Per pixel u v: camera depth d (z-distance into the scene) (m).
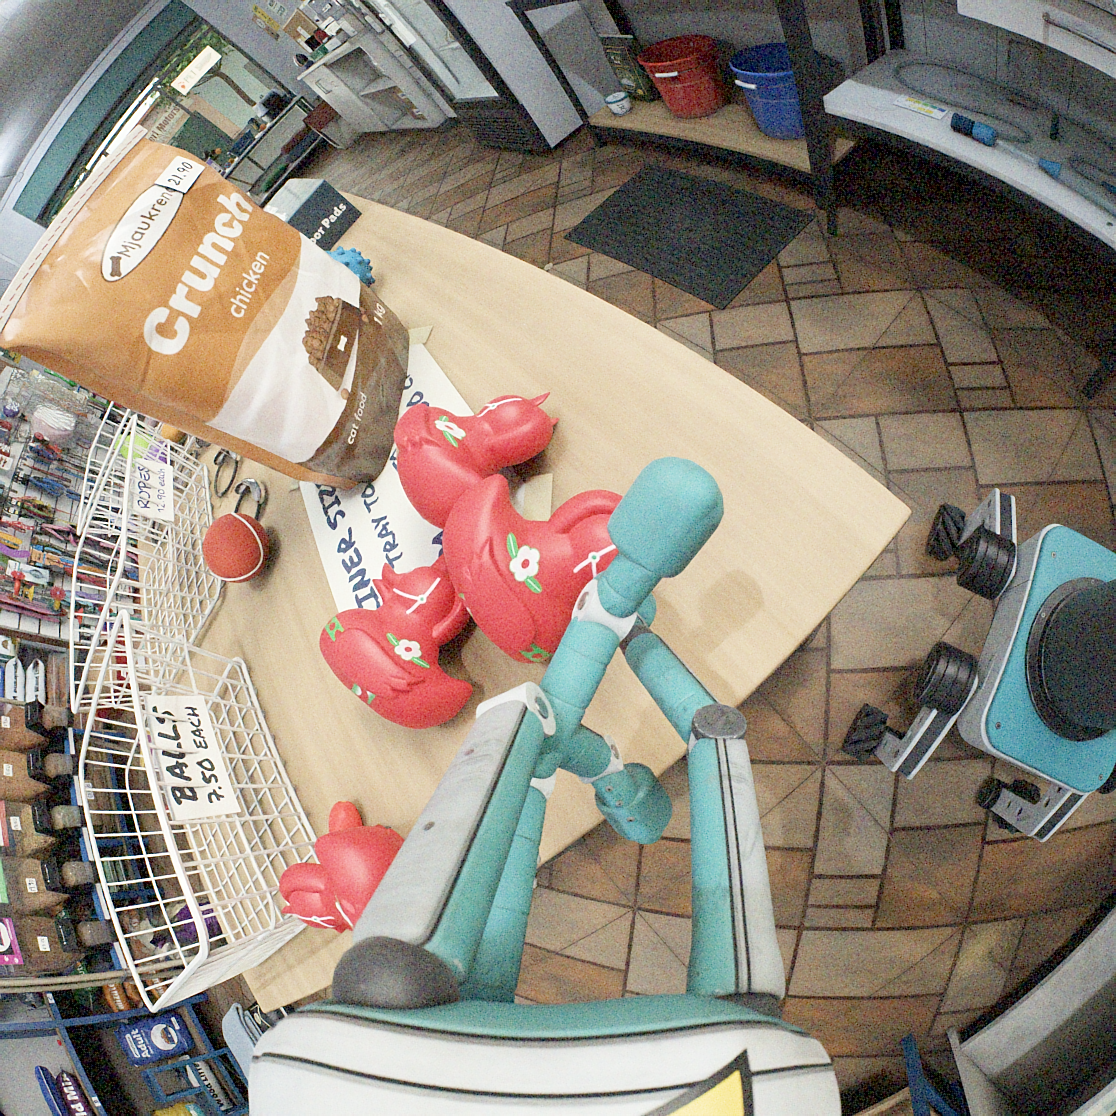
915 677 0.751
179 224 0.184
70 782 1.177
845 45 0.717
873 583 0.833
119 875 1.721
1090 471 0.622
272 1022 1.075
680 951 0.797
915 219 0.914
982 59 0.439
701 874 0.079
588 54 1.337
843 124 0.665
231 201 0.216
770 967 0.056
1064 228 0.421
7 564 1.223
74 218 0.142
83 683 0.347
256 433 0.260
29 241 2.380
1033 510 0.687
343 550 0.352
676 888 0.847
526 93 1.380
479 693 0.269
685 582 0.232
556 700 0.119
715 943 0.063
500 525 0.205
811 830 0.766
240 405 0.240
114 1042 1.018
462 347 0.351
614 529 0.118
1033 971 0.410
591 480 0.270
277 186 4.060
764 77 0.803
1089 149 0.341
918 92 0.555
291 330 0.262
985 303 0.796
